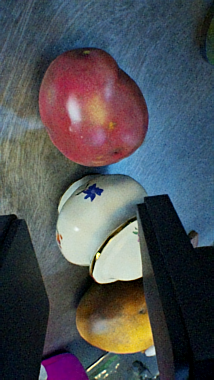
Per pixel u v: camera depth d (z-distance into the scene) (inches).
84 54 6.96
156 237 2.09
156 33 9.74
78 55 6.91
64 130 7.44
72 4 7.59
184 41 10.69
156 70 10.75
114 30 8.78
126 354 36.34
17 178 9.97
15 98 8.25
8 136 8.83
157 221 2.17
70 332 21.12
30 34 7.45
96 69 6.77
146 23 9.27
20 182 10.15
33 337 2.52
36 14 7.24
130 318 15.43
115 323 15.39
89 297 16.43
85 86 6.76
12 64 7.65
